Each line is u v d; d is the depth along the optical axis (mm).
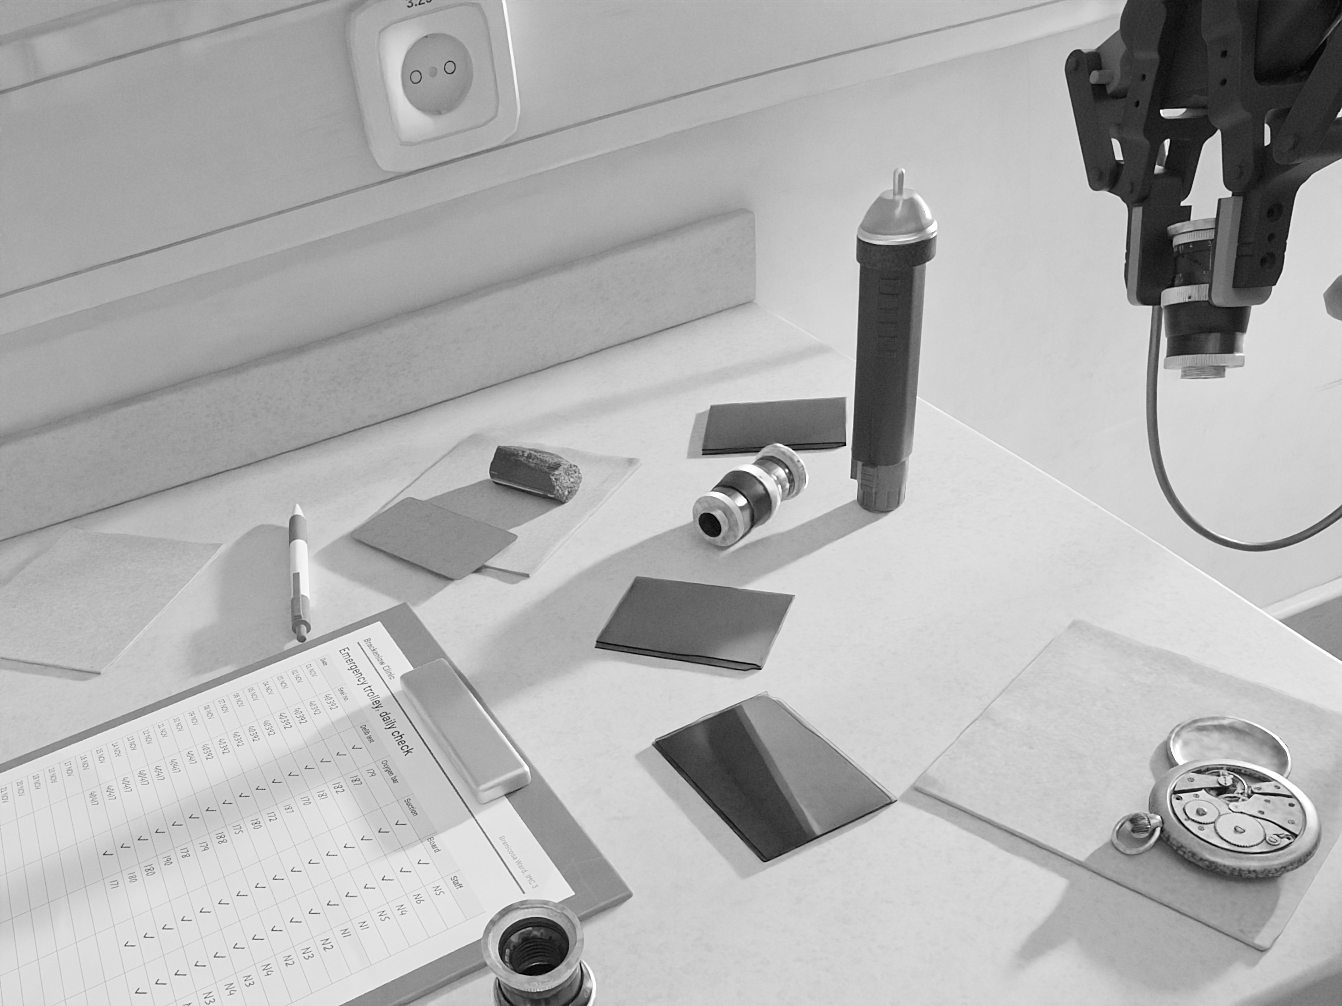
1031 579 486
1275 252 378
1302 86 367
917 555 515
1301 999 328
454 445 693
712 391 678
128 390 699
